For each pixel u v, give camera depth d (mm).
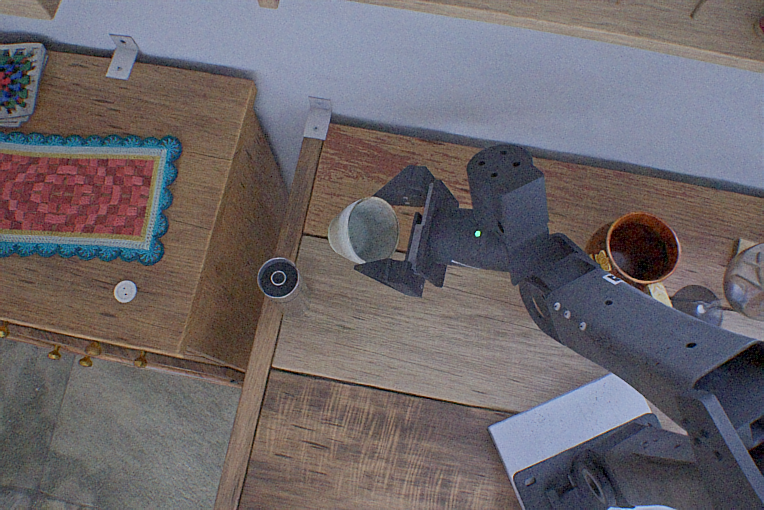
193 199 719
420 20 627
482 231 587
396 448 714
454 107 779
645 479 474
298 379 737
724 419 310
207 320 794
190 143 741
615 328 429
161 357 1012
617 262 772
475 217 571
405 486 702
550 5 489
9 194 719
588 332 447
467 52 665
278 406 728
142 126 748
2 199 718
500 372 739
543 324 540
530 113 760
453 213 612
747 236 789
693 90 649
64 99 760
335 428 720
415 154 824
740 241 770
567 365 741
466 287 770
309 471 707
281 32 693
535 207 529
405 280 605
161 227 706
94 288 688
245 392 732
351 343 749
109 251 697
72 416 1456
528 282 525
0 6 361
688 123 712
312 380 737
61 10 723
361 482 703
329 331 754
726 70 604
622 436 578
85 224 710
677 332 395
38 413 1458
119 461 1427
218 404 1465
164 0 672
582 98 707
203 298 763
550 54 641
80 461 1426
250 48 736
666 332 401
